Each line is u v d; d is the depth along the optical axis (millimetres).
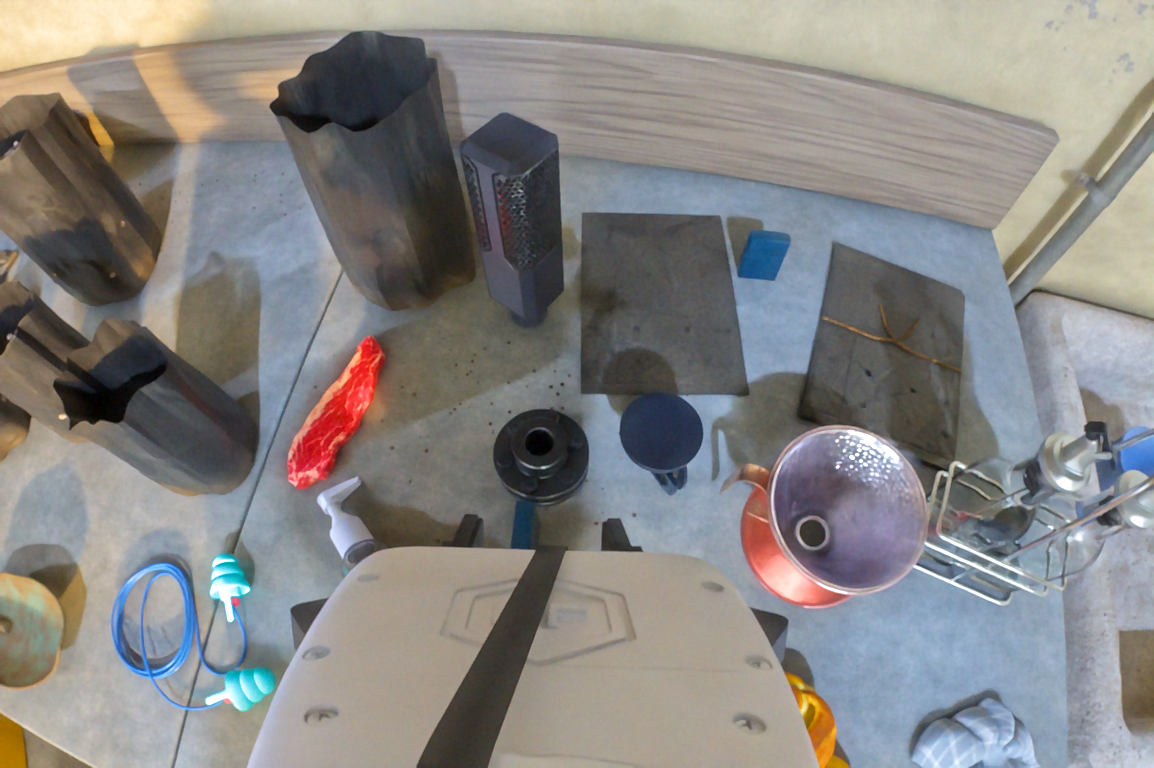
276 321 521
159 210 601
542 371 493
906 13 421
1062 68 413
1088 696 426
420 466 455
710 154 578
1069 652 469
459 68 531
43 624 369
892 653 381
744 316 517
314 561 418
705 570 146
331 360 500
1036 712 350
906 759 344
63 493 439
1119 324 614
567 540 427
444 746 60
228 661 381
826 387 475
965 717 345
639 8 476
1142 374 668
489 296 529
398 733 77
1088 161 486
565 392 484
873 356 489
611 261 545
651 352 498
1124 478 266
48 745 962
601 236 560
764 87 495
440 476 451
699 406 477
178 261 561
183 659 375
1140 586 598
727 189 592
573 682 92
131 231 506
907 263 549
